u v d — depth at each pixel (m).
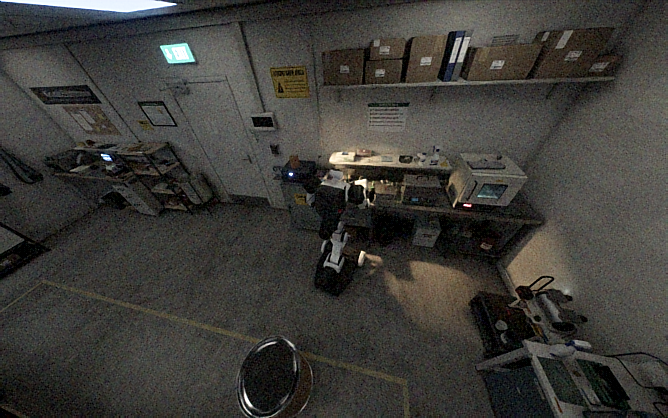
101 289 2.466
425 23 1.516
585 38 1.223
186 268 2.624
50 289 2.514
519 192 2.128
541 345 1.161
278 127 2.401
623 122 1.288
